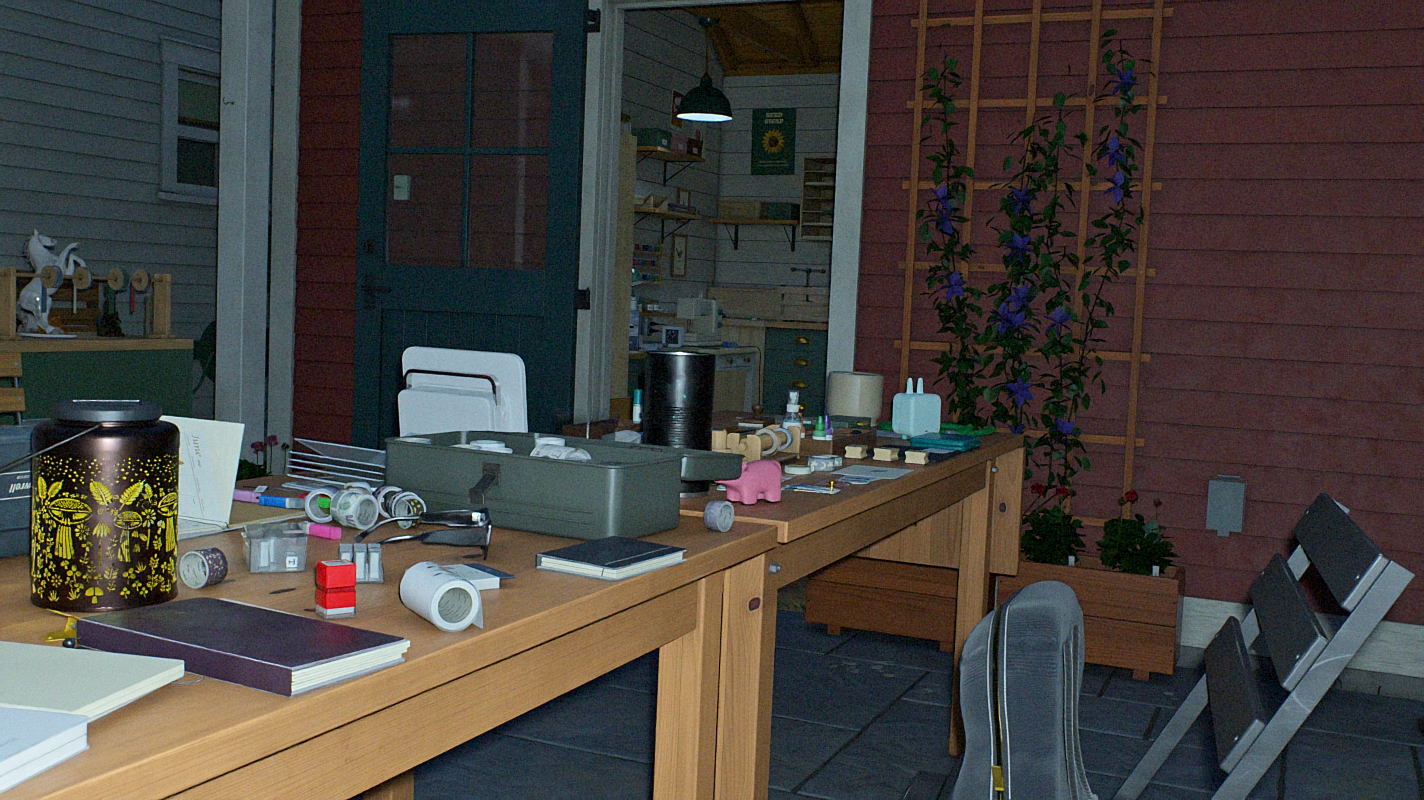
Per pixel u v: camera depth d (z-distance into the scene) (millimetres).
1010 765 1294
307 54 5183
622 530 1507
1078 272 4010
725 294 8643
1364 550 1173
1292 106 3782
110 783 752
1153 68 3897
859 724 3277
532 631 1157
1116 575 3786
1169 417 3954
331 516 1546
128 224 6799
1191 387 3924
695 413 1873
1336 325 3761
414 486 1628
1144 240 3929
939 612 3999
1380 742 3313
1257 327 3852
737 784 1811
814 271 8004
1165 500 3974
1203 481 3926
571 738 3082
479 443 1700
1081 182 4003
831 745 3111
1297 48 3773
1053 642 1320
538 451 1614
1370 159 3712
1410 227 3681
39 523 1108
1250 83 3827
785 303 7926
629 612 1450
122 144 6731
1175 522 3960
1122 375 4004
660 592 1384
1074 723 1455
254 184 4691
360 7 5068
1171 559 3969
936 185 4152
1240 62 3832
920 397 2805
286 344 5267
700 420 1879
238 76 4638
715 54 8594
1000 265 4112
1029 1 4063
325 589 1115
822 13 8175
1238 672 1331
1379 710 3590
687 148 7792
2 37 6086
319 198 5186
